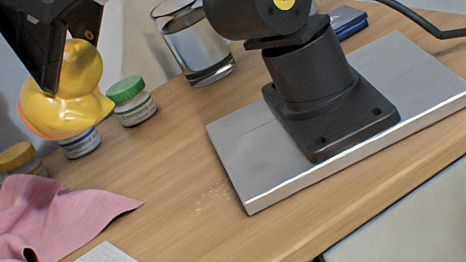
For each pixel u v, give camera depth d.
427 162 0.853
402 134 0.889
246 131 1.009
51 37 0.870
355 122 0.900
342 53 0.952
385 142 0.889
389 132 0.887
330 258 0.840
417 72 0.960
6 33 0.882
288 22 0.909
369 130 0.887
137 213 0.990
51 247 1.002
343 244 0.842
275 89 1.038
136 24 1.257
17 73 1.213
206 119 1.116
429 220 0.869
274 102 1.012
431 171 0.856
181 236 0.913
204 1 0.926
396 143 0.891
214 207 0.933
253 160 0.948
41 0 0.817
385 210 0.854
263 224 0.869
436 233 0.874
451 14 1.077
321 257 0.843
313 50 0.928
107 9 1.241
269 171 0.916
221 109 1.122
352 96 0.946
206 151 1.045
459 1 1.419
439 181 0.867
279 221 0.862
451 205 0.875
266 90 1.046
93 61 0.905
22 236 1.040
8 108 1.215
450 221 0.877
